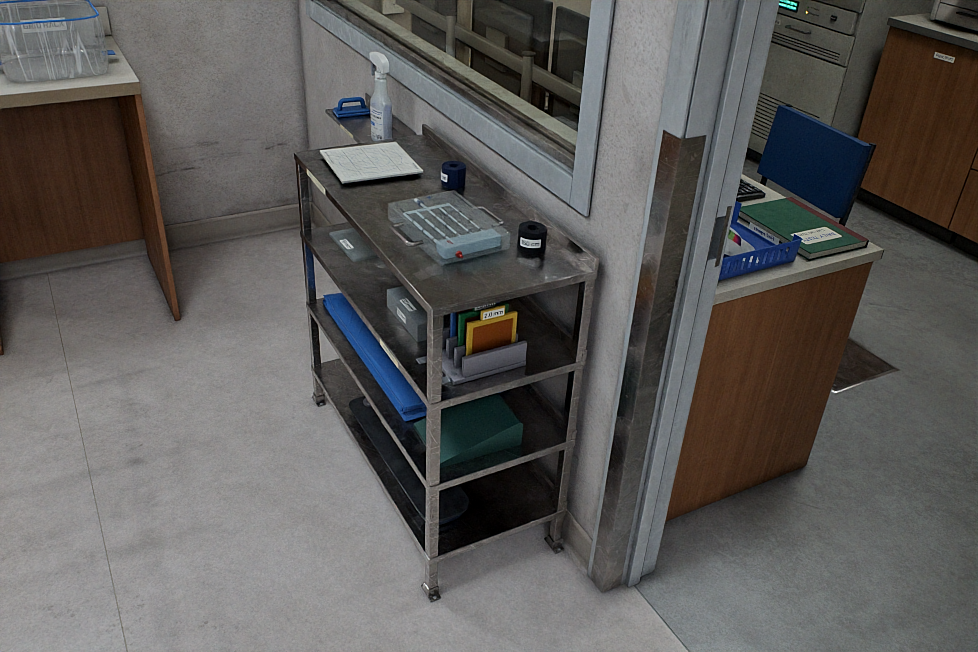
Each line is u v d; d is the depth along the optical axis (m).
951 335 3.334
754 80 1.556
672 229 1.648
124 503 2.396
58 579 2.166
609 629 2.110
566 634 2.092
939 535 2.427
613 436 1.978
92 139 3.262
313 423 2.723
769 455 2.514
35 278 3.399
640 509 2.083
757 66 1.543
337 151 2.335
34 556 2.225
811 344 2.323
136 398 2.790
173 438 2.634
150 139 3.388
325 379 2.688
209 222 3.673
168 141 3.425
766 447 2.483
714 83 1.514
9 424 2.656
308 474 2.526
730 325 2.109
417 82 2.516
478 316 1.908
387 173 2.222
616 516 2.053
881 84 4.066
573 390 2.032
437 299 1.734
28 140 3.159
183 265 3.537
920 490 2.581
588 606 2.166
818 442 2.751
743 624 2.140
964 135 3.759
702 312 1.821
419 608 2.139
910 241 4.022
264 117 3.560
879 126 4.126
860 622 2.161
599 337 1.962
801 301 2.200
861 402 2.942
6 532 2.289
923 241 4.028
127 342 3.055
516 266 1.865
